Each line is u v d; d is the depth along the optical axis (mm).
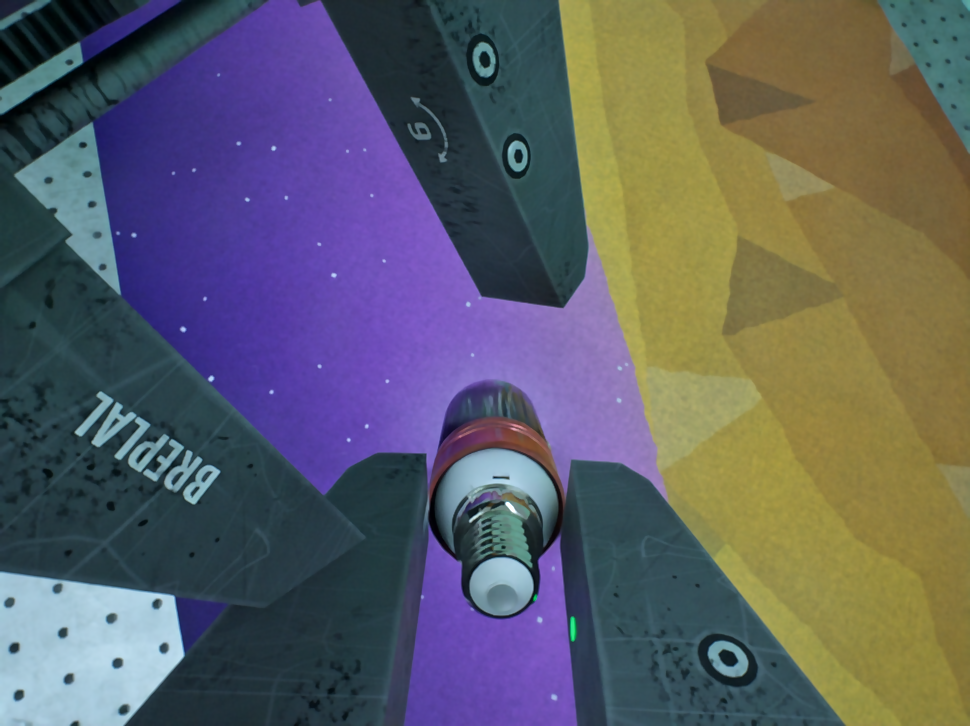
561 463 435
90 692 355
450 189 131
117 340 75
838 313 507
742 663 91
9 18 483
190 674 88
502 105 115
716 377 471
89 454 75
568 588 125
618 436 445
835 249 528
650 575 104
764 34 595
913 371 502
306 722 82
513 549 108
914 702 416
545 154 126
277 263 449
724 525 437
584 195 505
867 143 572
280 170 471
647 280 491
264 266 447
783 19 605
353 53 118
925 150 580
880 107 589
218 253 445
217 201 457
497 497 122
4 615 361
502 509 121
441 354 446
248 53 500
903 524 456
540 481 132
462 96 110
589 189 509
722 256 508
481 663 386
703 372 471
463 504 127
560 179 131
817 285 513
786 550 437
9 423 69
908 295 524
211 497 88
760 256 515
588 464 127
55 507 74
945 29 643
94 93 73
